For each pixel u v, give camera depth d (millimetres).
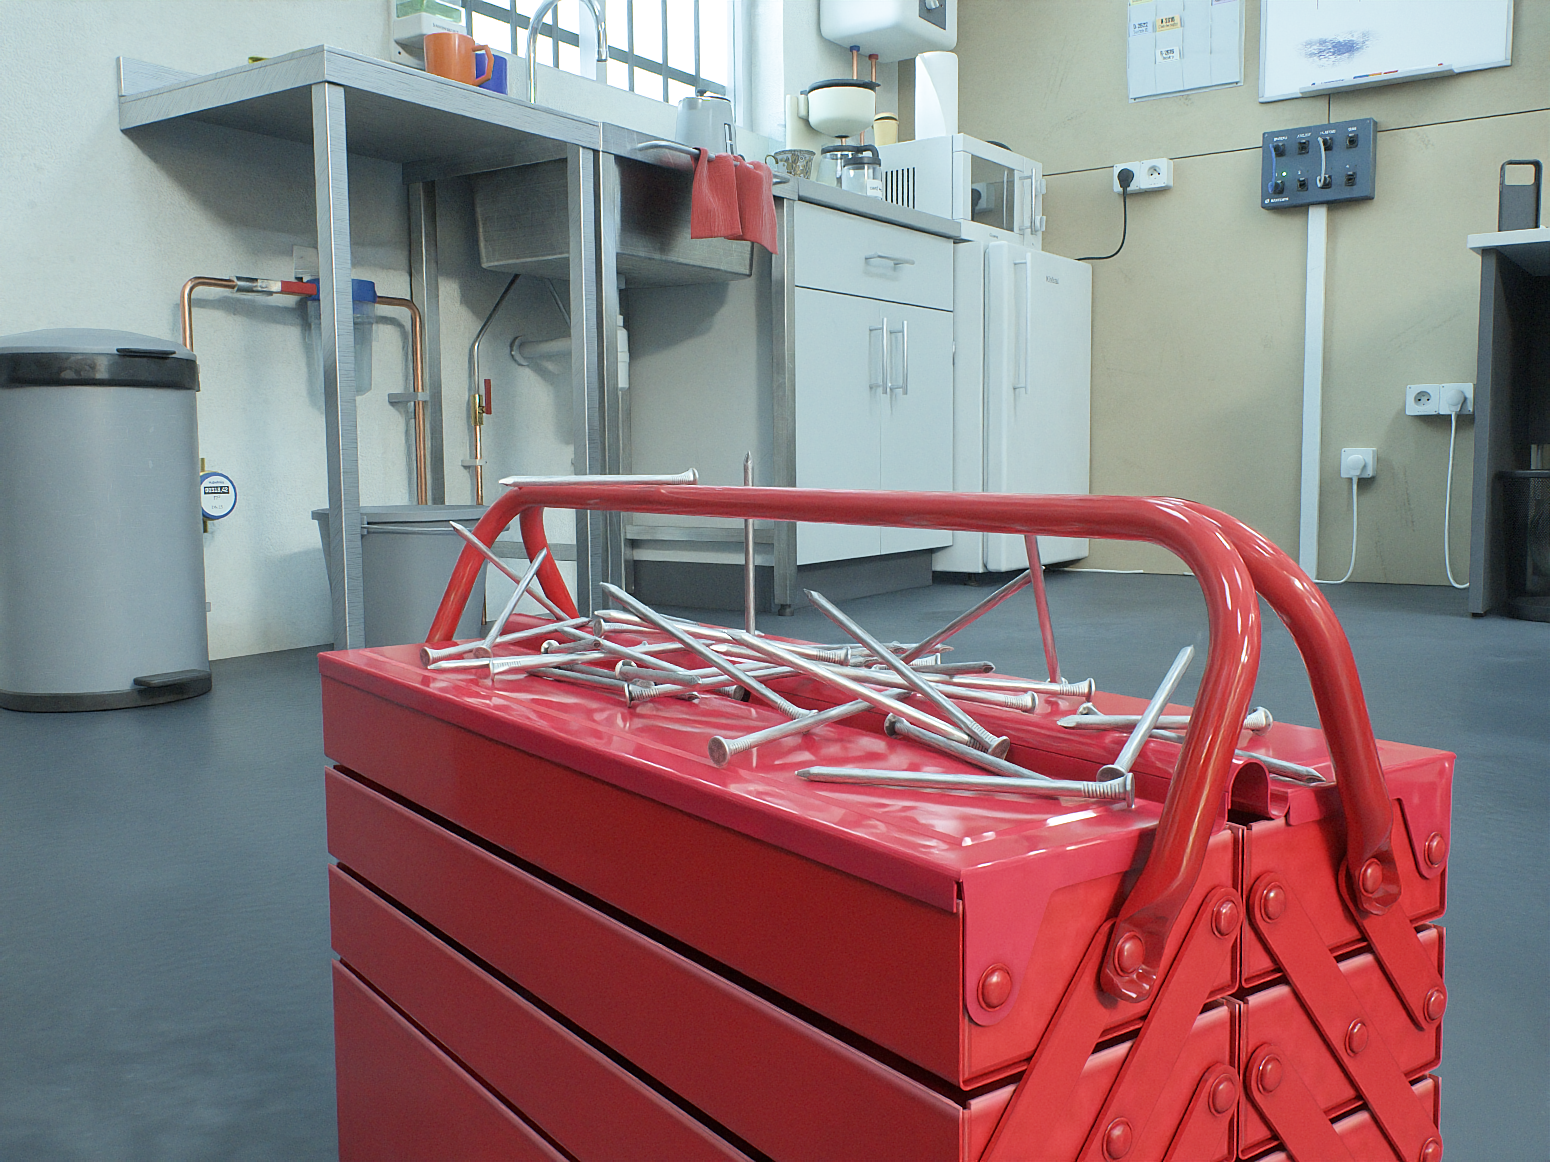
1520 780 1432
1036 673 2143
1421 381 3411
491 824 505
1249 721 432
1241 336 3644
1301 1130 382
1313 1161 387
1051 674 507
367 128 2365
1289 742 427
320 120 1938
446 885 544
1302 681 2048
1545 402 3168
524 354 2907
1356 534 3466
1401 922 405
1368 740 364
